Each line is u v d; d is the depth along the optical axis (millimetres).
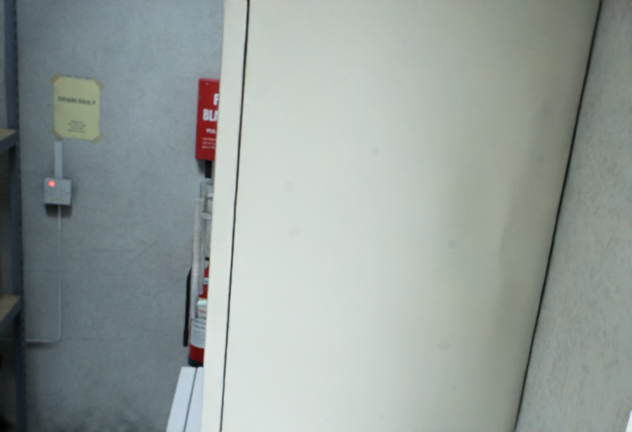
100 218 2975
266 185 689
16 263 2943
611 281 627
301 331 741
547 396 741
